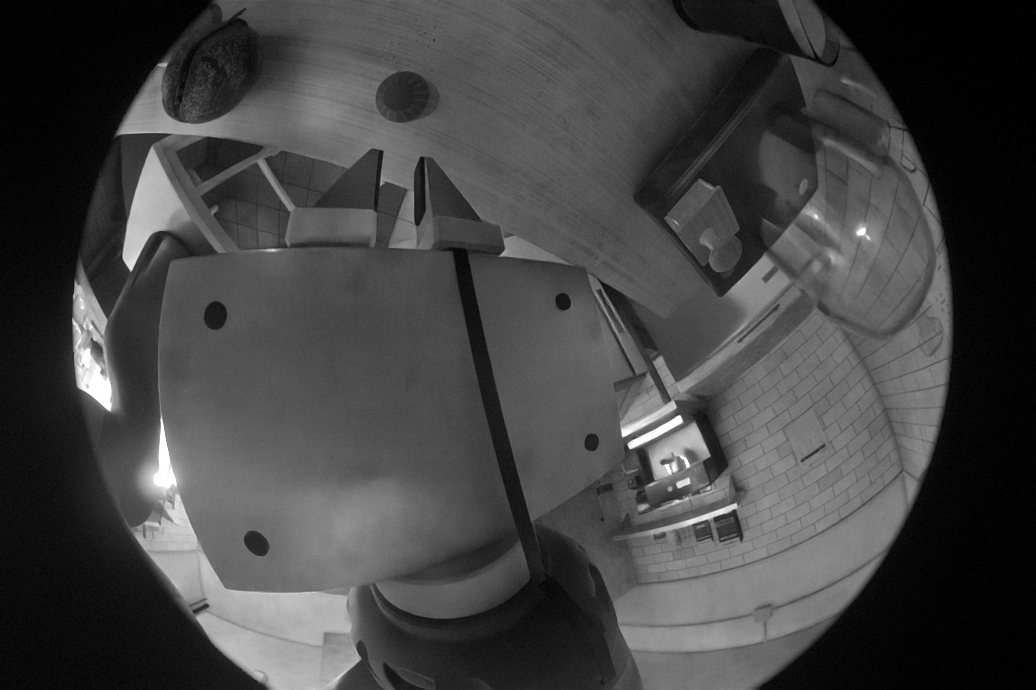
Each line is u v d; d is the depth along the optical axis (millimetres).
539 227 221
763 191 155
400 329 54
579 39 100
